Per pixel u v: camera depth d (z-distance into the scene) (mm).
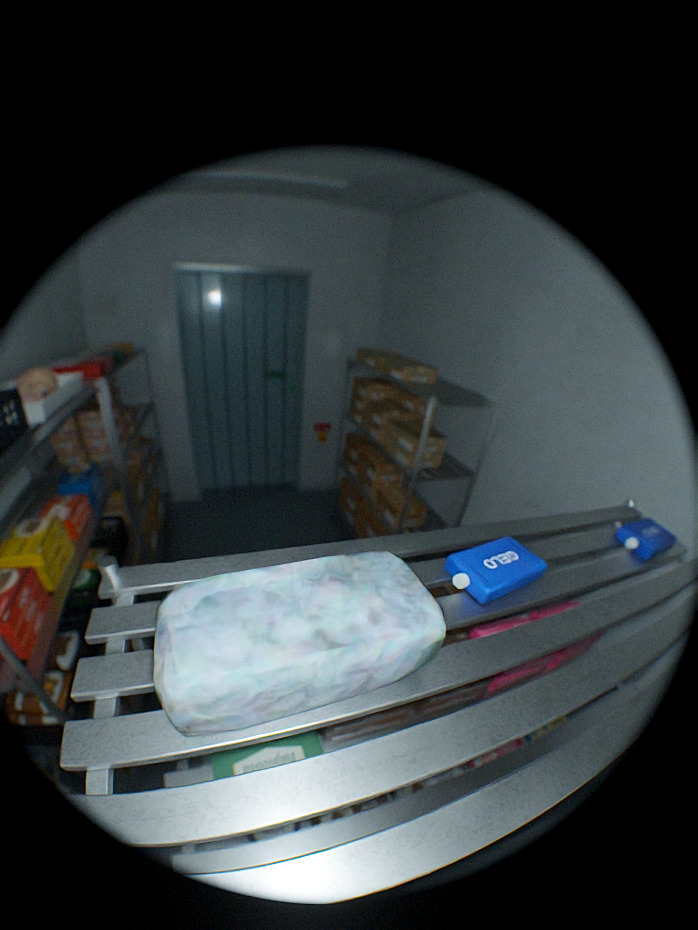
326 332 2825
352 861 227
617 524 840
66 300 1890
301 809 259
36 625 790
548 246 1256
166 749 287
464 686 704
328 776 284
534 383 1506
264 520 3135
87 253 1956
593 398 1236
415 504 2128
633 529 644
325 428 3349
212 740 300
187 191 1931
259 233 2252
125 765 275
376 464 2280
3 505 1276
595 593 1317
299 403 3127
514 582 484
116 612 410
